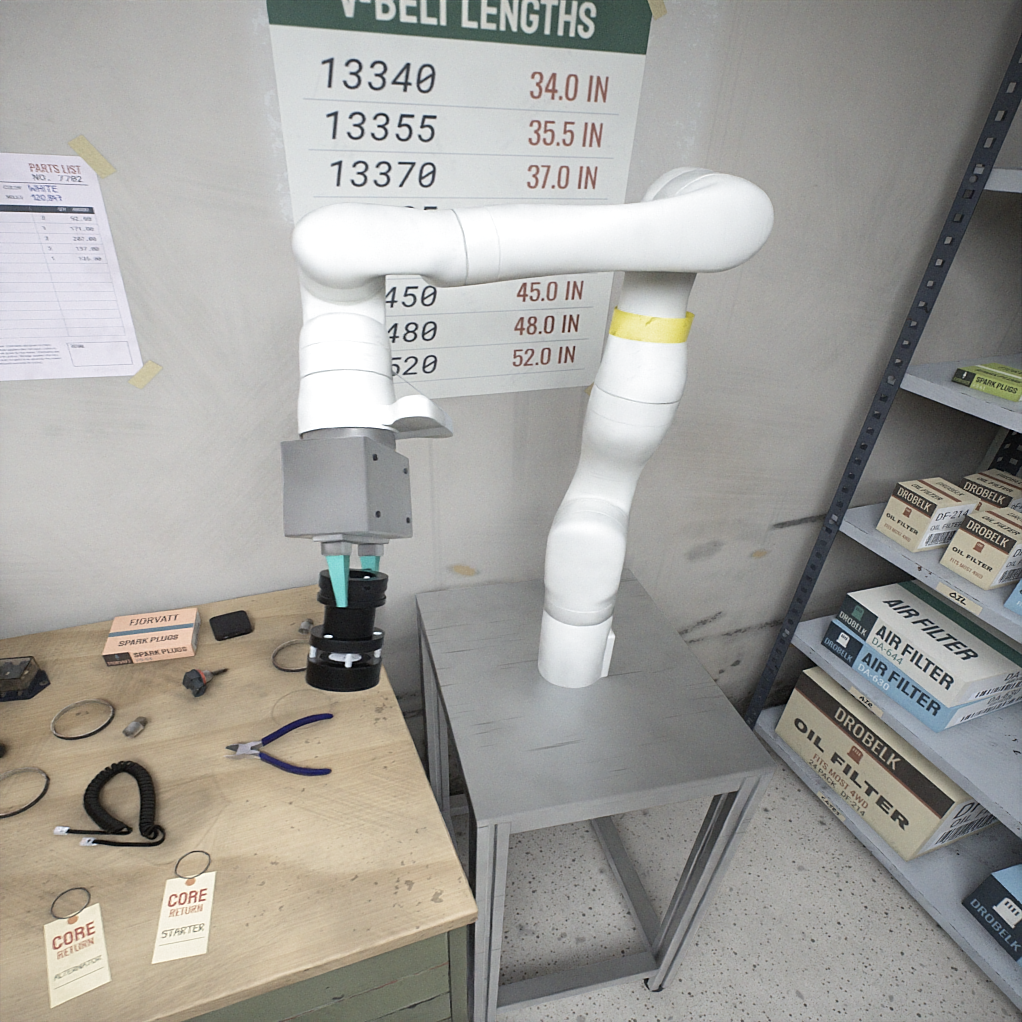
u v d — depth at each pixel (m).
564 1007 1.326
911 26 0.941
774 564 1.597
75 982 0.613
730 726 0.930
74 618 1.066
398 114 0.802
